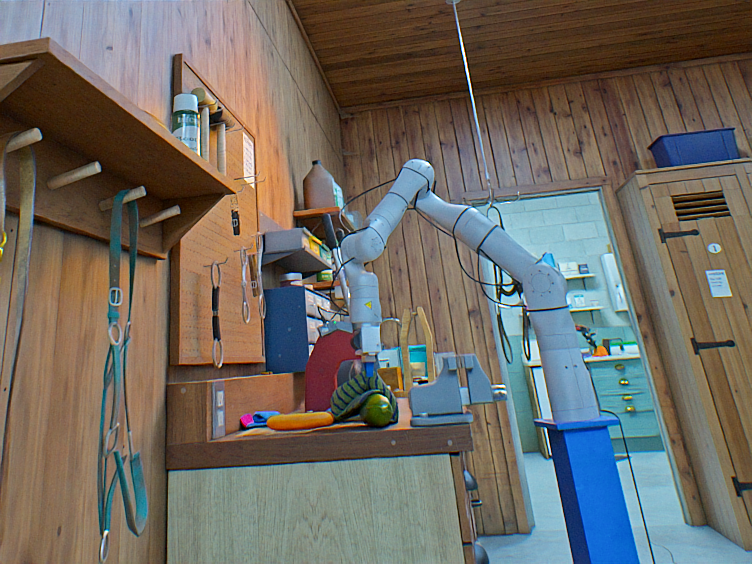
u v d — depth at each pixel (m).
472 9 4.160
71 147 1.169
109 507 1.052
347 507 1.319
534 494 5.280
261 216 2.471
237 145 2.259
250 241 2.239
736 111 4.977
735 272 4.018
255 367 2.153
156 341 1.456
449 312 4.777
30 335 1.021
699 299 3.995
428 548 1.267
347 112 5.539
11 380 0.818
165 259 1.570
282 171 3.019
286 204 2.997
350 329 1.537
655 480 5.434
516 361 7.817
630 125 5.076
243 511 1.350
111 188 1.309
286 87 3.422
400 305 4.854
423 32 4.401
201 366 1.694
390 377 2.806
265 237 2.434
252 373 2.113
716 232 4.128
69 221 1.139
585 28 4.530
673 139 4.533
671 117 5.043
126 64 1.521
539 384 7.163
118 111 1.031
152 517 1.318
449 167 5.205
